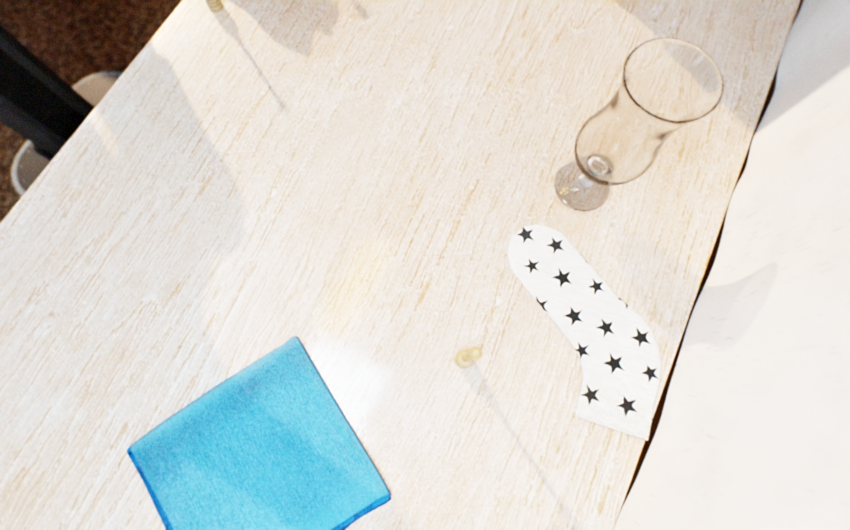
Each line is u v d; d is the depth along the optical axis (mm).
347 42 582
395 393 465
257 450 443
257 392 457
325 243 508
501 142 544
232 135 545
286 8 596
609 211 520
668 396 463
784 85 547
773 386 334
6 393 463
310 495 432
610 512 436
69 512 434
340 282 496
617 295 494
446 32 587
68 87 1036
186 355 474
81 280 495
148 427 455
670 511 372
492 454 449
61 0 1574
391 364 473
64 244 506
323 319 485
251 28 587
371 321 485
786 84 543
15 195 1375
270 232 511
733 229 496
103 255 503
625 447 452
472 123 551
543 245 506
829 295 321
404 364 473
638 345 477
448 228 514
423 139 544
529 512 436
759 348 366
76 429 454
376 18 592
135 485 440
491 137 546
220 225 513
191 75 567
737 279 441
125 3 1571
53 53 1514
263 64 572
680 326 485
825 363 300
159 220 515
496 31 588
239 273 498
